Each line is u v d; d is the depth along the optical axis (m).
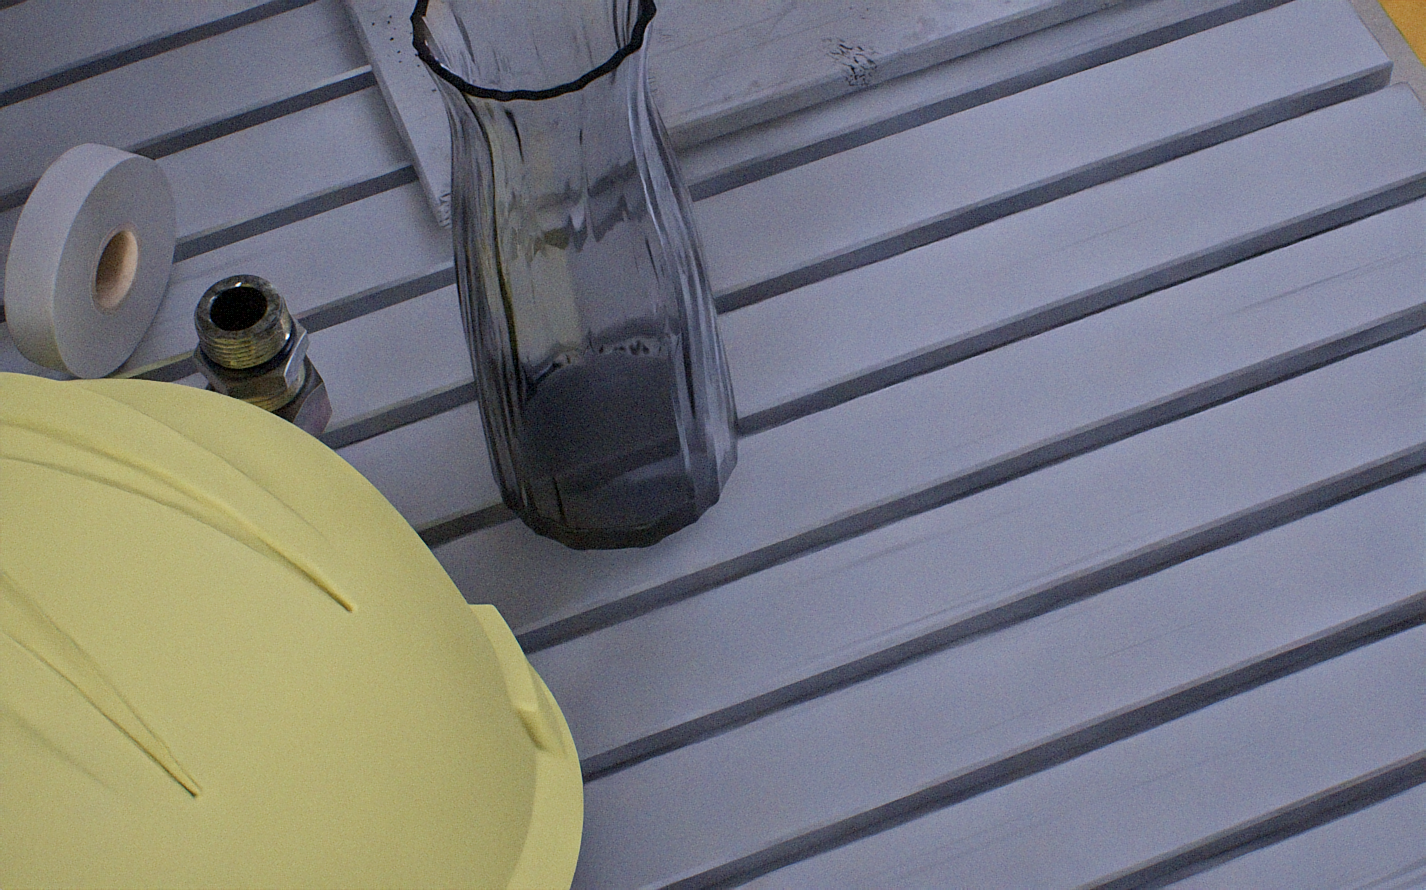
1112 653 0.957
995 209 1.075
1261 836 0.928
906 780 0.936
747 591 0.982
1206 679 0.950
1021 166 1.078
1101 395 1.017
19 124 1.131
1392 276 1.036
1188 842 0.916
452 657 0.844
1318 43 1.102
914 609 0.973
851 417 1.019
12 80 1.144
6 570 0.795
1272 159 1.071
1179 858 0.917
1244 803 0.922
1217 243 1.051
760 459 1.012
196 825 0.784
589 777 0.960
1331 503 0.998
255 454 0.840
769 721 0.953
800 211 1.074
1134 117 1.088
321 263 1.078
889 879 0.917
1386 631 0.968
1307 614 0.960
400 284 1.071
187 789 0.786
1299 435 1.001
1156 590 0.970
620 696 0.962
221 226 1.093
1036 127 1.089
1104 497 0.992
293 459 0.847
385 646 0.819
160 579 0.796
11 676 0.783
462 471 1.019
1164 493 0.991
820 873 0.920
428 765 0.823
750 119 1.095
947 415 1.017
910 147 1.088
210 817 0.785
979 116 1.094
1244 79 1.095
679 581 0.991
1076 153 1.080
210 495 0.815
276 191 1.100
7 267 1.004
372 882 0.811
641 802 0.939
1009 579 0.977
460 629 0.857
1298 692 0.943
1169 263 1.048
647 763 0.947
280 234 1.087
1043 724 0.944
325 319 1.071
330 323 1.073
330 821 0.799
